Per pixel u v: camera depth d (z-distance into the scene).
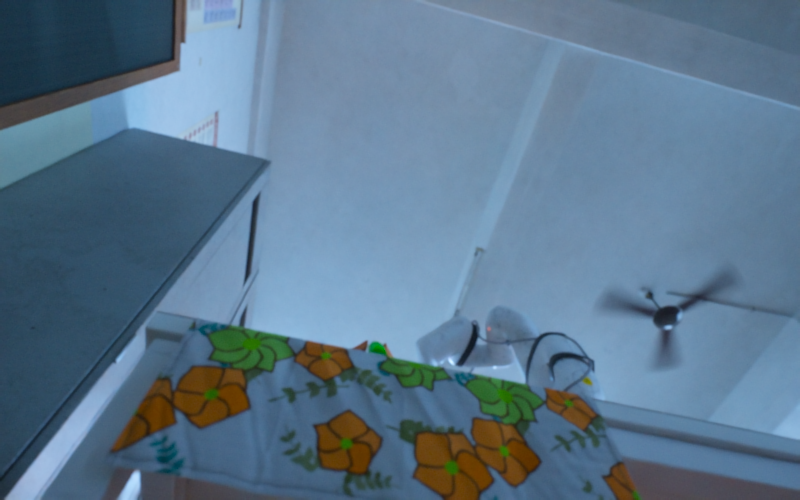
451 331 1.187
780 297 3.760
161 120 1.656
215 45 2.006
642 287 3.741
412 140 3.208
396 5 2.815
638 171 3.281
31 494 0.533
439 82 3.023
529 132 2.867
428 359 1.135
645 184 3.326
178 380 0.371
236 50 2.295
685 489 0.456
